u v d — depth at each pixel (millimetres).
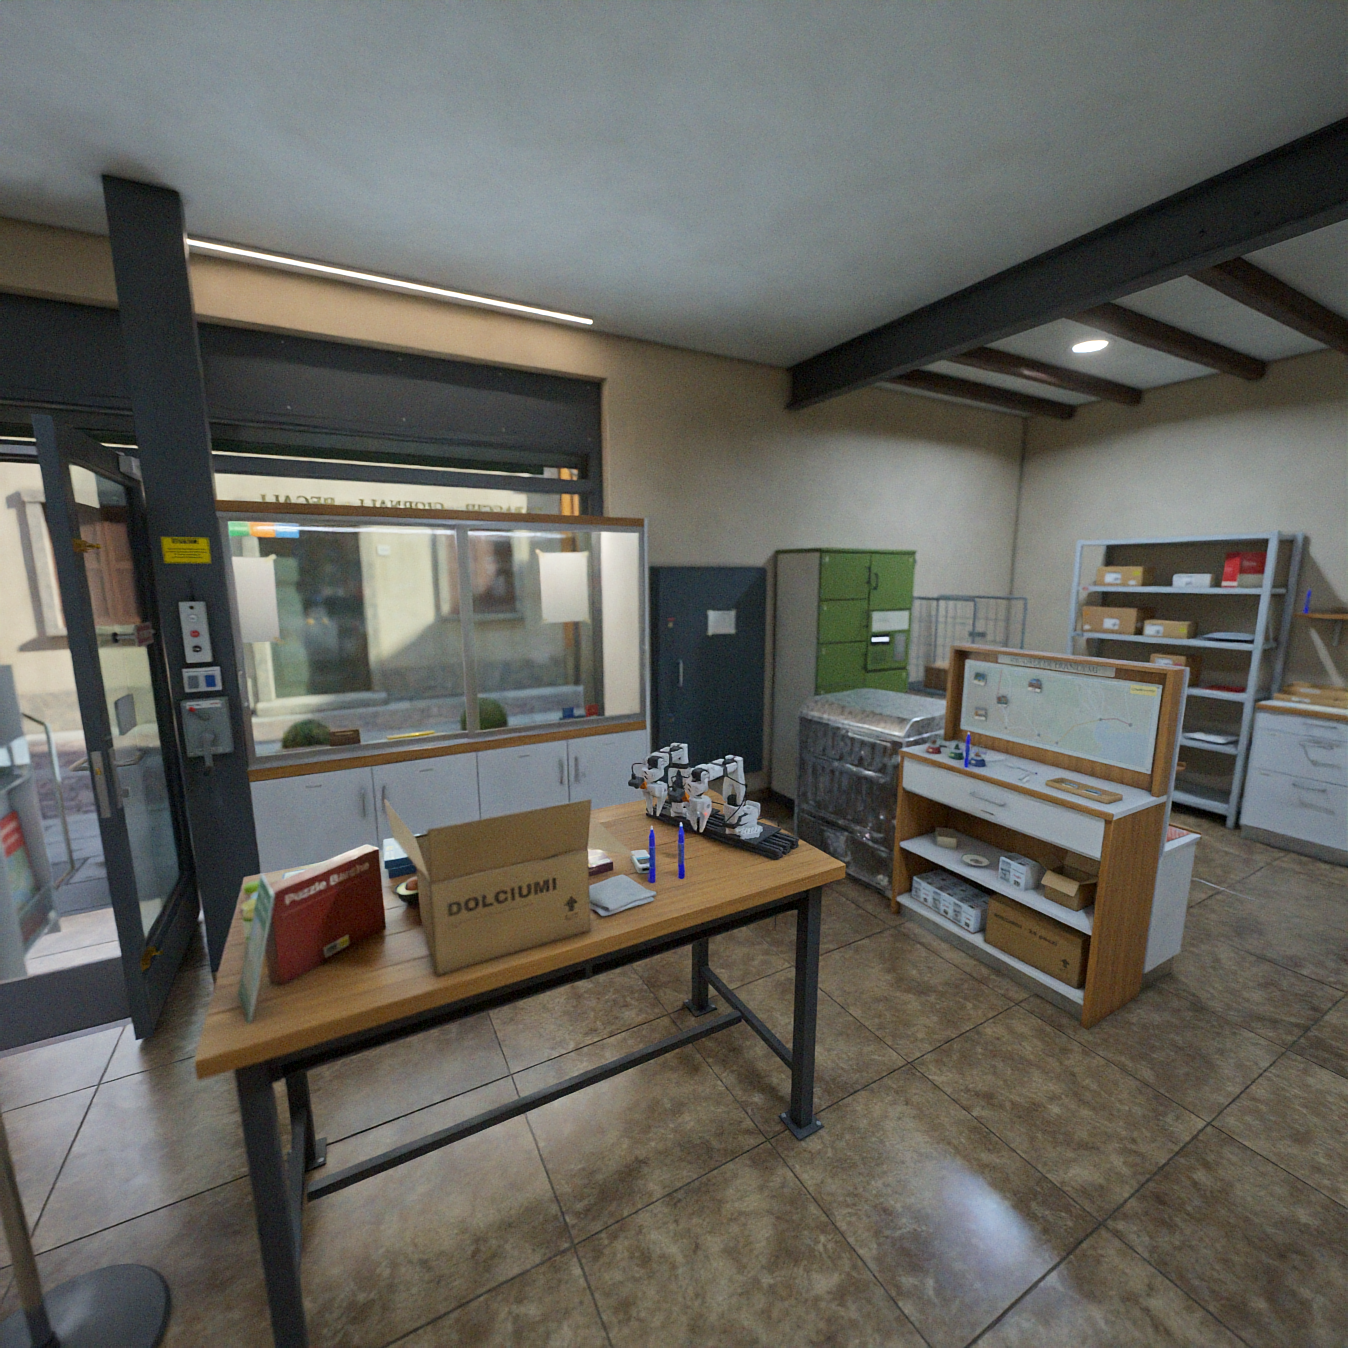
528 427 3577
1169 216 2353
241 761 2608
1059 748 2679
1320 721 3584
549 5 1527
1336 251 2695
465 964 1297
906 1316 1420
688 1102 2007
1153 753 2368
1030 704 2776
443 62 1697
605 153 2072
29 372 2567
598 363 3620
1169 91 1801
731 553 4254
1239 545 4317
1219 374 4332
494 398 3466
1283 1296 1448
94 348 2652
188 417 2363
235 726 2580
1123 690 2440
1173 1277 1492
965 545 5411
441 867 1236
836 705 3509
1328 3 1514
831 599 4120
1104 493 5042
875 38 1625
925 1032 2310
